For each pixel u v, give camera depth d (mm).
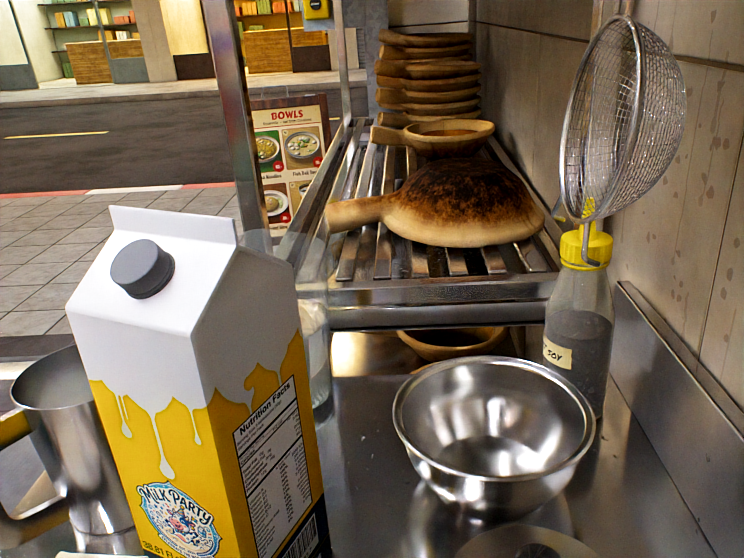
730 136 393
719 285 414
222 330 298
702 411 407
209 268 296
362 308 711
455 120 1241
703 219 433
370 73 1774
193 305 286
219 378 300
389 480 483
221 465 312
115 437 347
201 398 293
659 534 419
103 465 424
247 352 319
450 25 1775
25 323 2727
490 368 513
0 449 394
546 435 490
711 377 418
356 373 1160
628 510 440
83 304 311
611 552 408
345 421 556
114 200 4580
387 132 1151
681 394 438
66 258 3474
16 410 402
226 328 300
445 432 513
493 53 1391
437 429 509
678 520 429
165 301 293
